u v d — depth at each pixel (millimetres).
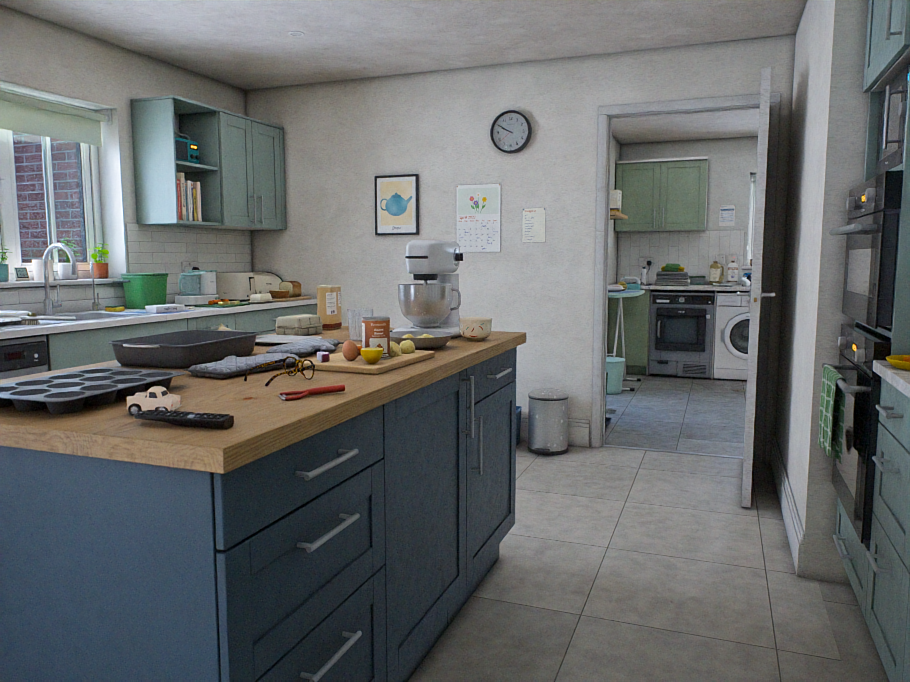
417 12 3527
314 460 1385
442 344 2219
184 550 1167
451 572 2162
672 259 7566
